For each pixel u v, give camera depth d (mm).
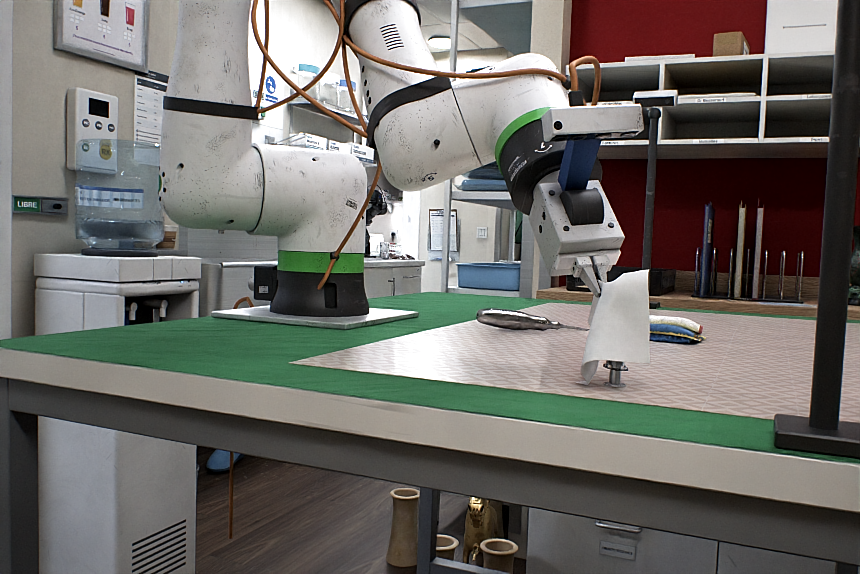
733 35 1946
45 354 749
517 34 2890
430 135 844
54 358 743
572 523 2011
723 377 751
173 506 2083
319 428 619
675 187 2283
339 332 1004
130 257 1954
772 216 2176
